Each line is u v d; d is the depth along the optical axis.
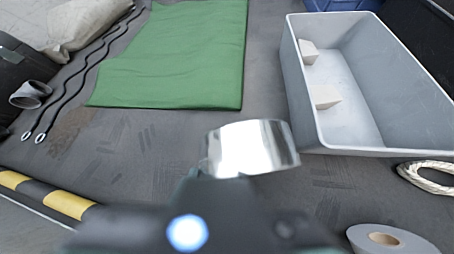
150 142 0.260
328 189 0.179
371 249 0.113
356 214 0.160
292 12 0.404
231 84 0.266
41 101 0.393
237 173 0.089
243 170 0.088
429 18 0.180
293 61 0.214
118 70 0.354
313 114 0.144
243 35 0.354
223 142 0.103
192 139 0.249
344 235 0.153
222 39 0.335
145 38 0.467
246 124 0.102
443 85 0.163
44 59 0.447
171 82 0.321
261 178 0.201
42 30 0.538
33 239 0.169
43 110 0.375
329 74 0.264
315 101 0.205
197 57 0.331
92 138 0.291
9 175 0.249
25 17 0.484
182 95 0.281
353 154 0.174
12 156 0.312
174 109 0.288
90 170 0.253
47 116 0.364
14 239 0.162
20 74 0.393
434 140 0.134
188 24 0.461
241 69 0.290
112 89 0.333
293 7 0.419
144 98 0.315
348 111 0.222
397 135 0.172
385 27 0.191
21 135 0.346
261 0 0.476
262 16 0.416
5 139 0.352
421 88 0.147
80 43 0.528
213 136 0.112
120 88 0.331
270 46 0.337
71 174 0.256
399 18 0.224
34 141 0.323
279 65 0.301
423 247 0.099
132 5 0.670
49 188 0.225
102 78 0.357
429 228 0.140
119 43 0.499
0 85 0.356
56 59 0.486
